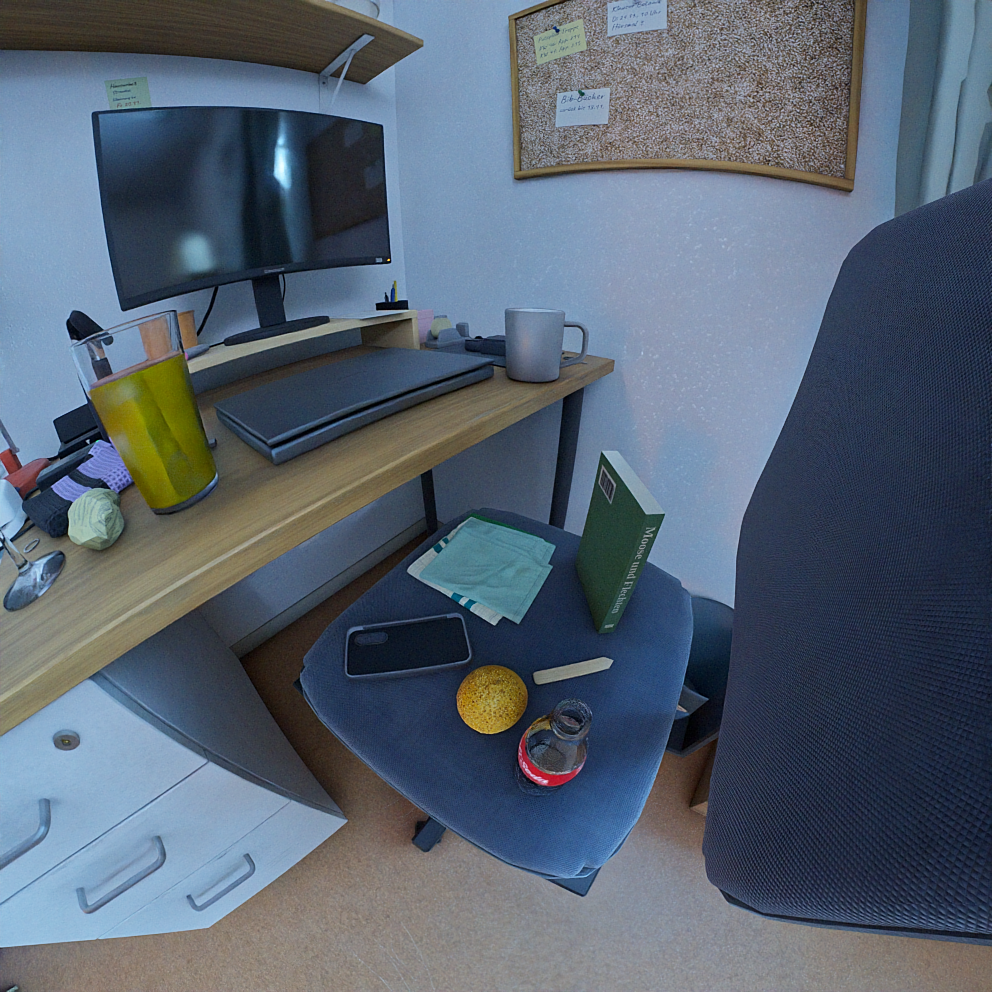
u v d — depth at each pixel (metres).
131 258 0.286
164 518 0.220
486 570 0.480
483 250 0.681
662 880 0.382
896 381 0.101
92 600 0.146
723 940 0.242
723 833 0.104
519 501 0.979
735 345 0.457
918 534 0.073
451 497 1.186
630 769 0.258
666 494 0.670
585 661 0.363
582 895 0.192
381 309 0.733
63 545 0.187
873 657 0.077
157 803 0.183
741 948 0.217
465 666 0.365
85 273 0.324
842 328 0.168
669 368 0.556
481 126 0.512
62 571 0.162
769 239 0.337
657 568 0.486
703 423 0.556
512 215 0.596
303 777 0.492
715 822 0.117
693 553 0.678
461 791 0.256
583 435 0.749
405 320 0.656
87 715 0.133
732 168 0.304
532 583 0.468
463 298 0.782
